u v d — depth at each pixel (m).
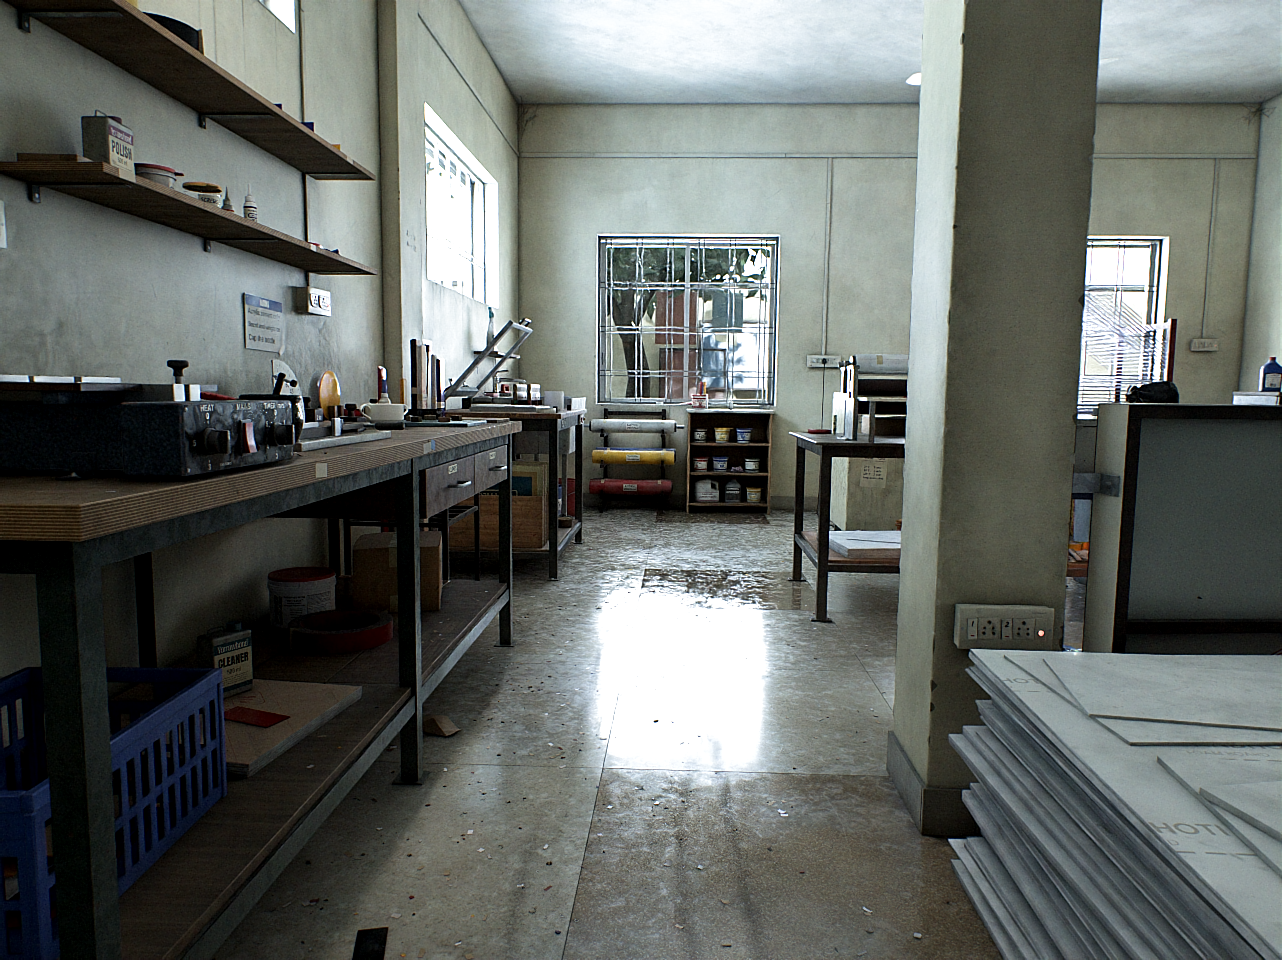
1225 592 1.824
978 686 1.801
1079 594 4.054
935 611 1.790
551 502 4.188
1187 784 1.069
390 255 3.710
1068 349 1.723
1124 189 6.513
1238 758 1.165
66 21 1.728
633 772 2.111
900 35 5.275
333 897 1.580
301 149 2.643
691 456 6.831
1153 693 1.385
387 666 2.163
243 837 1.337
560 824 1.855
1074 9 1.658
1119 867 1.122
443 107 4.611
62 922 0.912
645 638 3.252
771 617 3.575
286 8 2.842
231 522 1.182
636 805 1.944
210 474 1.127
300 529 2.959
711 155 6.595
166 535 1.033
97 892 0.914
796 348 6.731
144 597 2.021
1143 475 1.788
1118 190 6.516
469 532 4.264
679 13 5.004
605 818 1.883
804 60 5.691
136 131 2.044
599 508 6.792
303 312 2.950
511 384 6.555
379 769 2.111
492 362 5.891
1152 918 1.039
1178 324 6.599
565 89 6.295
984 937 1.486
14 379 1.104
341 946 1.442
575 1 4.865
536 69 5.908
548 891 1.607
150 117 2.096
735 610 3.683
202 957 1.127
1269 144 6.324
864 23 5.109
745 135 6.582
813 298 6.687
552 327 6.790
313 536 3.065
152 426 1.021
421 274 4.005
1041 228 1.702
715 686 2.733
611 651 3.085
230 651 1.860
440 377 3.480
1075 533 4.344
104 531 0.870
